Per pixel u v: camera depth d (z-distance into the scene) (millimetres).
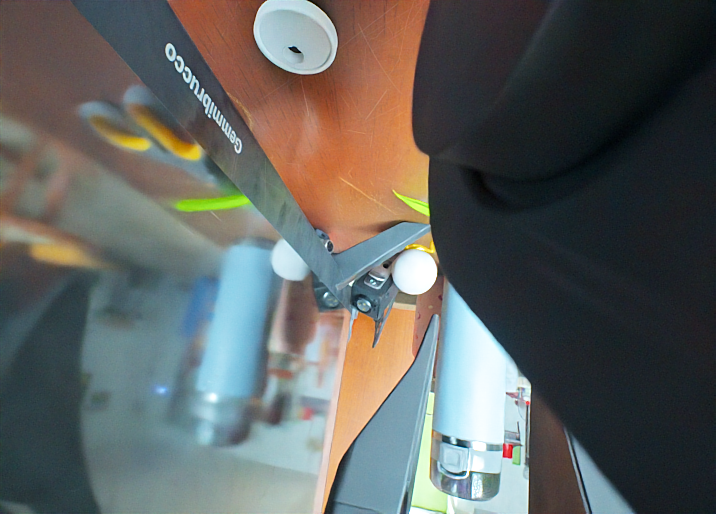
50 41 81
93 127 93
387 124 248
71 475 97
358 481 109
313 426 338
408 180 315
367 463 113
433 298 564
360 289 429
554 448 127
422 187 322
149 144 112
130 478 118
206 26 195
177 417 139
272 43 189
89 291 97
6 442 80
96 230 97
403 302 660
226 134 153
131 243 109
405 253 419
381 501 104
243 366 188
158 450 130
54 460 92
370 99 228
